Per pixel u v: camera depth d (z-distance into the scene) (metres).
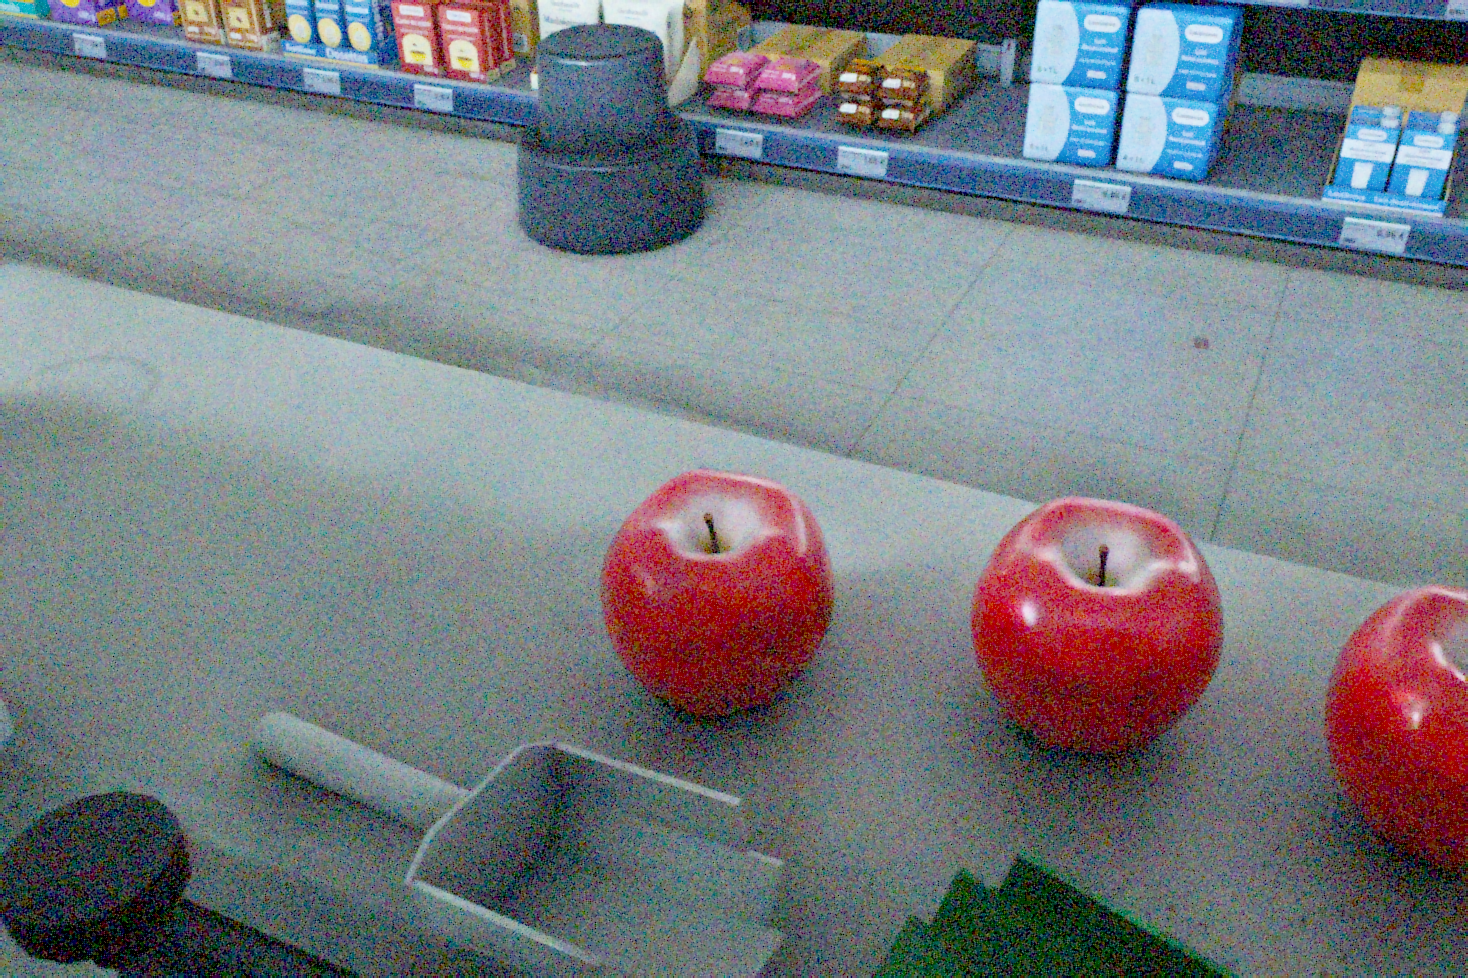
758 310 2.726
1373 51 2.947
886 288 2.802
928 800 0.432
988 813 0.428
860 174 3.123
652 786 0.390
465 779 0.443
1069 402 2.399
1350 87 3.169
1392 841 0.399
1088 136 2.914
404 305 2.771
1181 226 2.910
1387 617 0.403
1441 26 3.026
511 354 2.585
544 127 2.949
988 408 2.386
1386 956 0.382
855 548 0.546
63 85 4.051
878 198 3.188
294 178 3.385
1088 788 0.436
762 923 0.370
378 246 3.024
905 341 2.603
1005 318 2.678
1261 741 0.452
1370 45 2.984
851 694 0.474
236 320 0.728
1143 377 2.470
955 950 0.364
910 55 3.332
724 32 3.529
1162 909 0.396
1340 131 3.107
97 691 0.483
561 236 2.960
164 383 0.671
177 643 0.504
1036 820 0.425
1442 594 0.401
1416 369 2.476
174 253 3.008
